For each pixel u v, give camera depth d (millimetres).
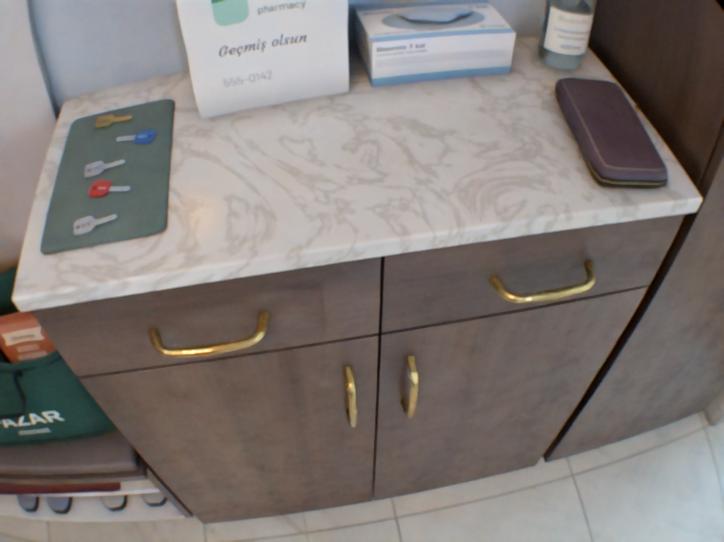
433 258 634
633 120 659
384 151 659
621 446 1406
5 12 580
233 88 684
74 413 897
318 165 646
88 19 680
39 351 925
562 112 708
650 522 1264
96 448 960
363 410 892
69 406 878
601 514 1296
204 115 702
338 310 677
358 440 981
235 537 1293
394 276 646
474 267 659
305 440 944
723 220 682
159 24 720
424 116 698
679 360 1020
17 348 910
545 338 823
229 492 1089
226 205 612
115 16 690
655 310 832
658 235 678
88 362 672
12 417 821
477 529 1299
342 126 687
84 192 625
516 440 1140
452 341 778
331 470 1074
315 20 639
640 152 622
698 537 1202
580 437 1226
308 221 596
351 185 626
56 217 603
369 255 592
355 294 659
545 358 873
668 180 635
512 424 1063
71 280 555
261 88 694
